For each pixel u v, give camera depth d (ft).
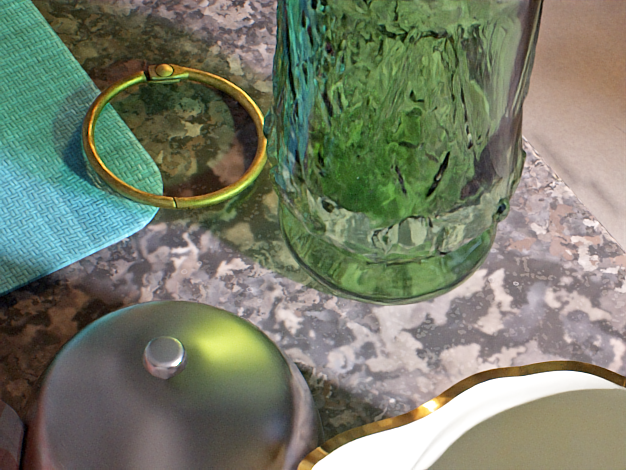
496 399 1.598
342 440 1.466
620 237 5.889
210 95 1.997
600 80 6.243
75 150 1.922
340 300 1.873
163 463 1.587
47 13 2.030
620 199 5.974
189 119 1.975
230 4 2.072
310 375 1.820
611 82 6.245
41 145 1.919
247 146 1.965
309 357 1.831
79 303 1.831
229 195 1.909
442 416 1.534
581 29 6.360
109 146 1.930
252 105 1.981
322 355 1.835
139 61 2.010
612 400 1.620
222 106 1.991
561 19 6.373
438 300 1.889
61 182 1.897
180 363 1.579
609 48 6.328
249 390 1.634
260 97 2.004
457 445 1.656
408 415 1.502
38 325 1.811
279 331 1.843
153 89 1.991
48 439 1.612
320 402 1.805
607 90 6.223
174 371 1.579
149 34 2.032
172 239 1.887
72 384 1.621
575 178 5.997
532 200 1.976
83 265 1.856
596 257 1.946
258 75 2.021
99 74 1.992
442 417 1.536
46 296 1.830
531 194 1.980
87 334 1.661
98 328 1.664
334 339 1.847
